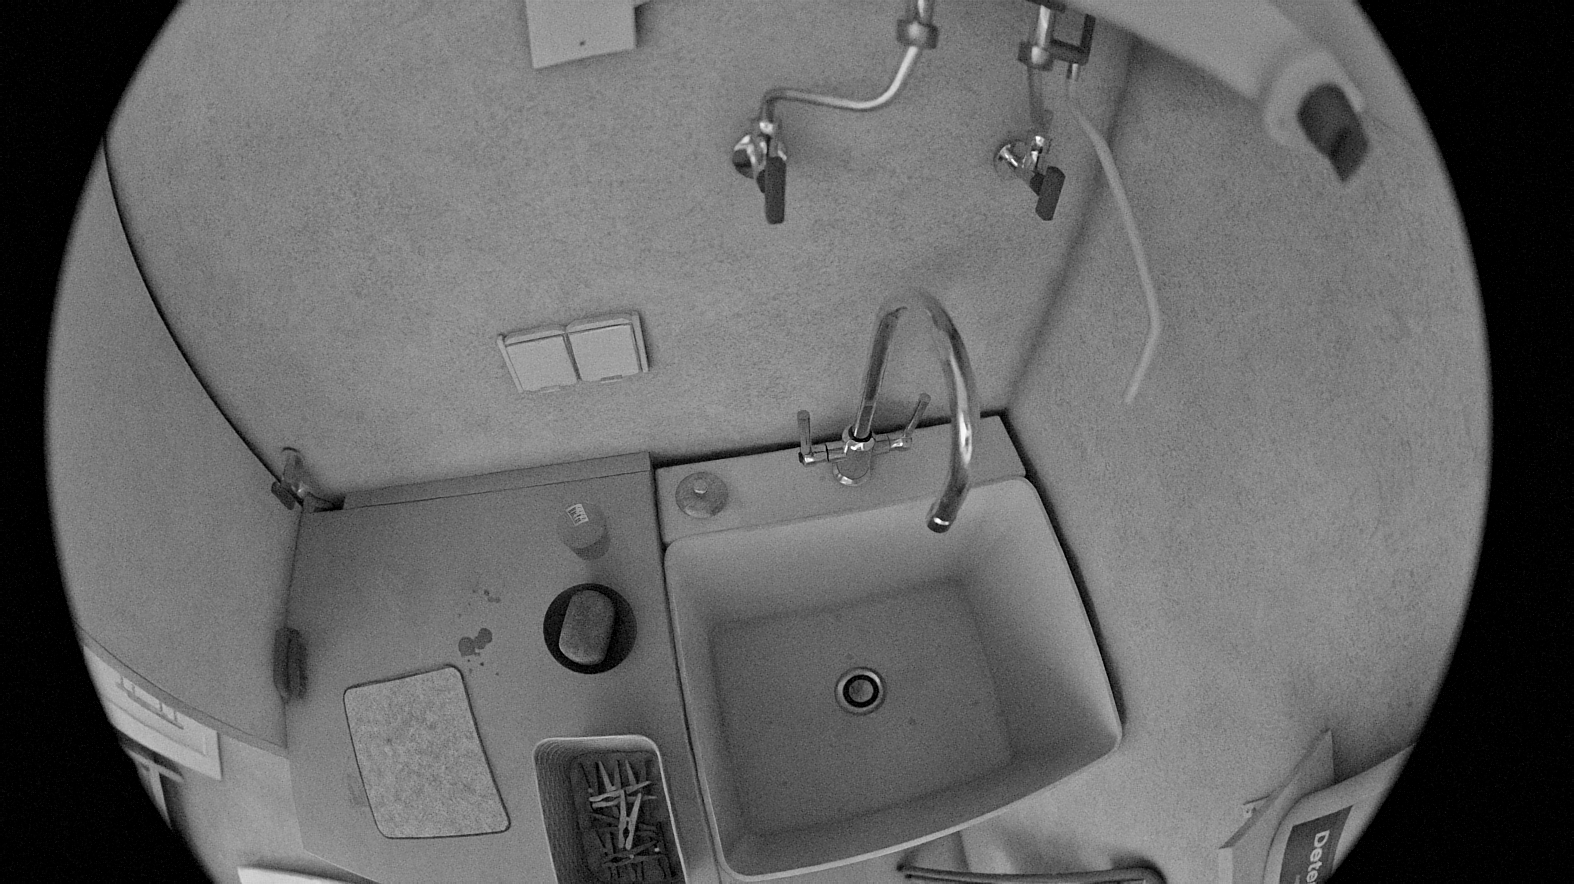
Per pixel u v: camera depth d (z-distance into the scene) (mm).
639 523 677
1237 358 356
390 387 547
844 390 725
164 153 168
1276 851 111
